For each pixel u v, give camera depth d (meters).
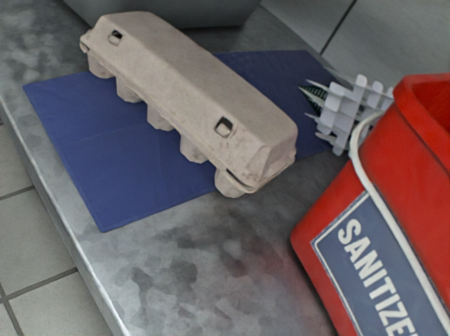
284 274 0.317
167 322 0.279
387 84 0.493
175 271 0.299
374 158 0.213
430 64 0.426
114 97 0.377
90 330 0.500
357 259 0.254
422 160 0.177
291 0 0.574
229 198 0.343
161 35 0.334
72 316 0.504
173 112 0.318
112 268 0.291
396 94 0.180
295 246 0.323
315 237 0.294
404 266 0.212
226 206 0.338
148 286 0.289
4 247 0.531
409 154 0.185
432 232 0.184
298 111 0.433
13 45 0.397
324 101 0.407
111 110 0.367
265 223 0.338
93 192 0.318
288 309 0.302
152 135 0.360
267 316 0.295
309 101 0.439
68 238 0.304
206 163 0.356
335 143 0.397
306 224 0.303
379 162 0.210
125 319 0.274
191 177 0.345
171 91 0.313
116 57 0.336
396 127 0.188
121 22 0.330
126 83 0.347
